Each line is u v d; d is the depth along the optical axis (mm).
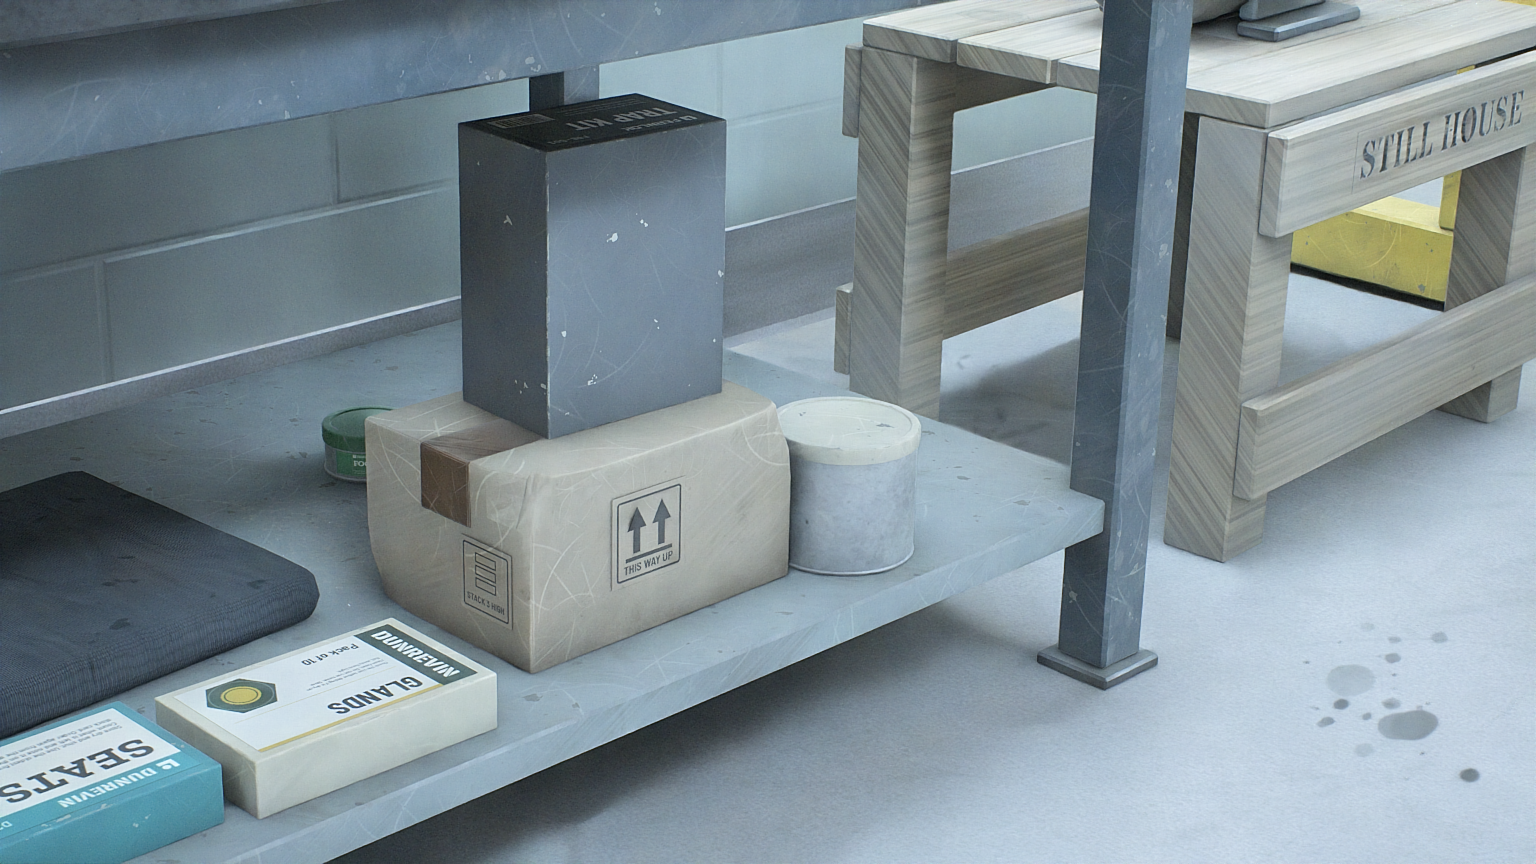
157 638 1475
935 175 2189
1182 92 1710
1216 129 1947
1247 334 1978
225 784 1354
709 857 1589
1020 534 1732
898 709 1788
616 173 1517
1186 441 2039
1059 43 2088
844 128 2197
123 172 1979
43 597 1513
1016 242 2417
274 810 1343
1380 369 2127
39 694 1418
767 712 1778
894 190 2177
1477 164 2313
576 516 1500
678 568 1576
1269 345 2009
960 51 2093
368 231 2168
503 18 1277
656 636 1563
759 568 1632
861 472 1632
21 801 1279
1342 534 2112
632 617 1557
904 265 2191
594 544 1518
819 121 2543
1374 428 2147
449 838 1602
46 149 1110
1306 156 1938
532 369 1536
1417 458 2284
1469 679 1859
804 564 1661
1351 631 1932
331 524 1714
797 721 1766
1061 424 2340
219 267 2067
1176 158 1725
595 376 1551
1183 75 1705
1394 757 1741
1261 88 1952
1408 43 2128
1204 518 2046
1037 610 1952
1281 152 1914
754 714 1774
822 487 1637
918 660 1863
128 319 2018
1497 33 2179
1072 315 2648
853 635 1624
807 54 2505
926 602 1671
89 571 1551
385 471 1566
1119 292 1739
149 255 2016
